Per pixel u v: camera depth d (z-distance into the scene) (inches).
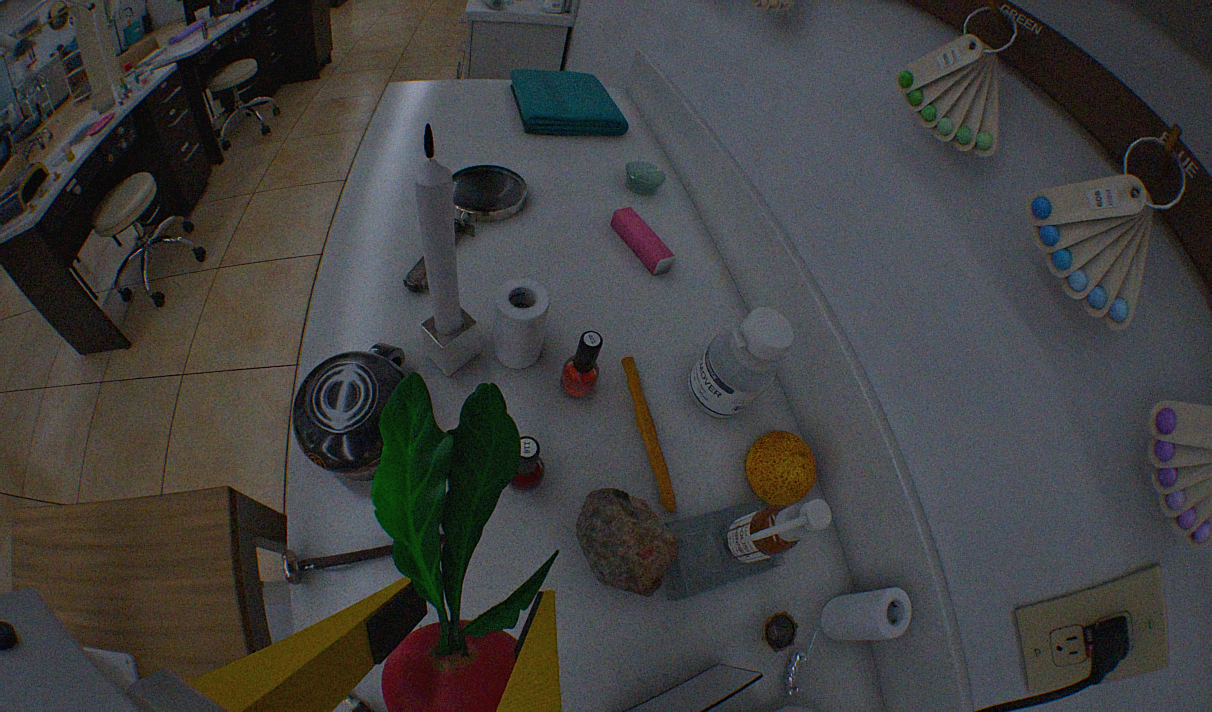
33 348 27.98
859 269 13.49
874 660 11.36
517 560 11.48
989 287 8.72
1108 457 5.23
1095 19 3.10
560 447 13.76
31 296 19.97
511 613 3.51
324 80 88.67
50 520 5.78
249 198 59.70
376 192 18.22
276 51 72.38
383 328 14.47
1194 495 2.31
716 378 14.18
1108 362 5.36
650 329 17.32
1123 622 3.42
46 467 22.62
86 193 30.10
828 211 14.53
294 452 11.22
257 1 55.75
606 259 18.94
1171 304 3.52
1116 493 4.85
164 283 45.81
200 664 6.88
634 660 10.51
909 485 11.34
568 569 11.68
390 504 3.99
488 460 4.59
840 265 14.36
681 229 21.48
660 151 25.77
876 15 9.83
